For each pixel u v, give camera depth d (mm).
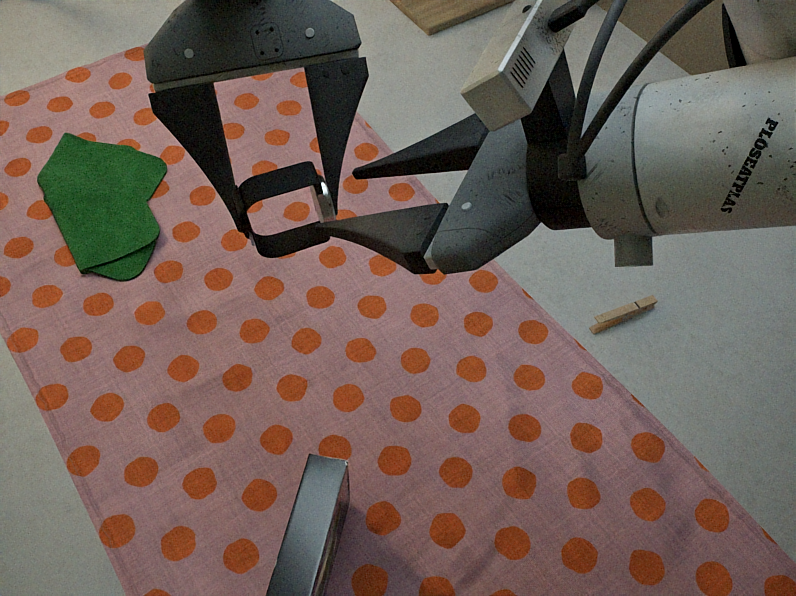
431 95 980
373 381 742
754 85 340
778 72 338
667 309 802
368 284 808
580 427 722
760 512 681
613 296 810
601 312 798
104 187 854
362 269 819
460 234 405
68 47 1015
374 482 685
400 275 816
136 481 681
